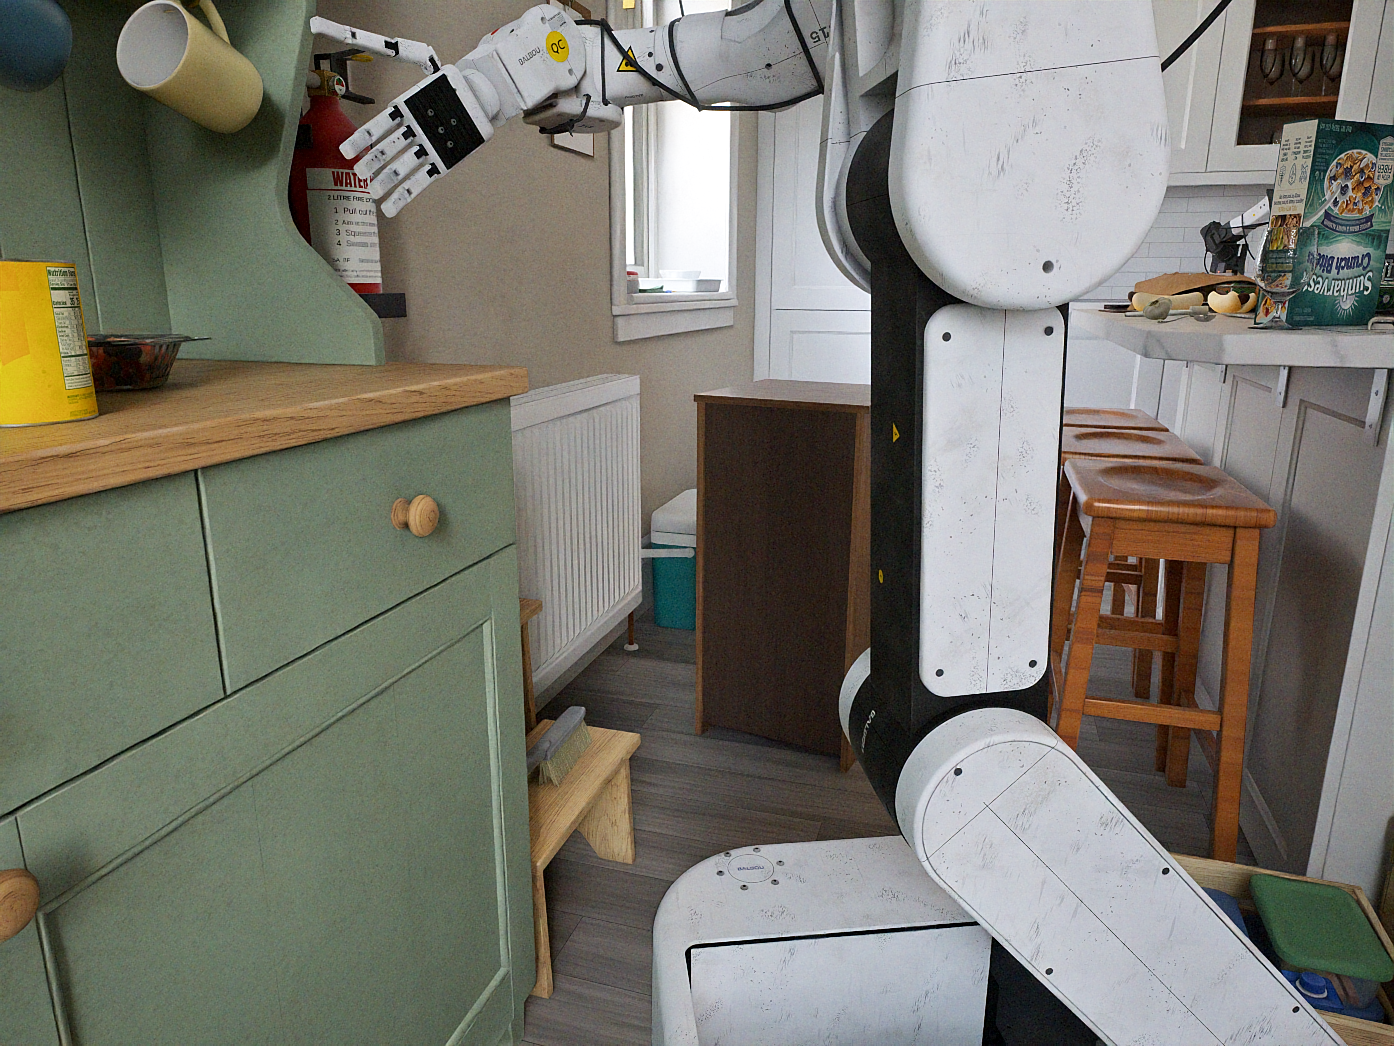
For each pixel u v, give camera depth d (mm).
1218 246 3393
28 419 574
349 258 1261
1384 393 1228
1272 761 1583
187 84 833
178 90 834
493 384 947
